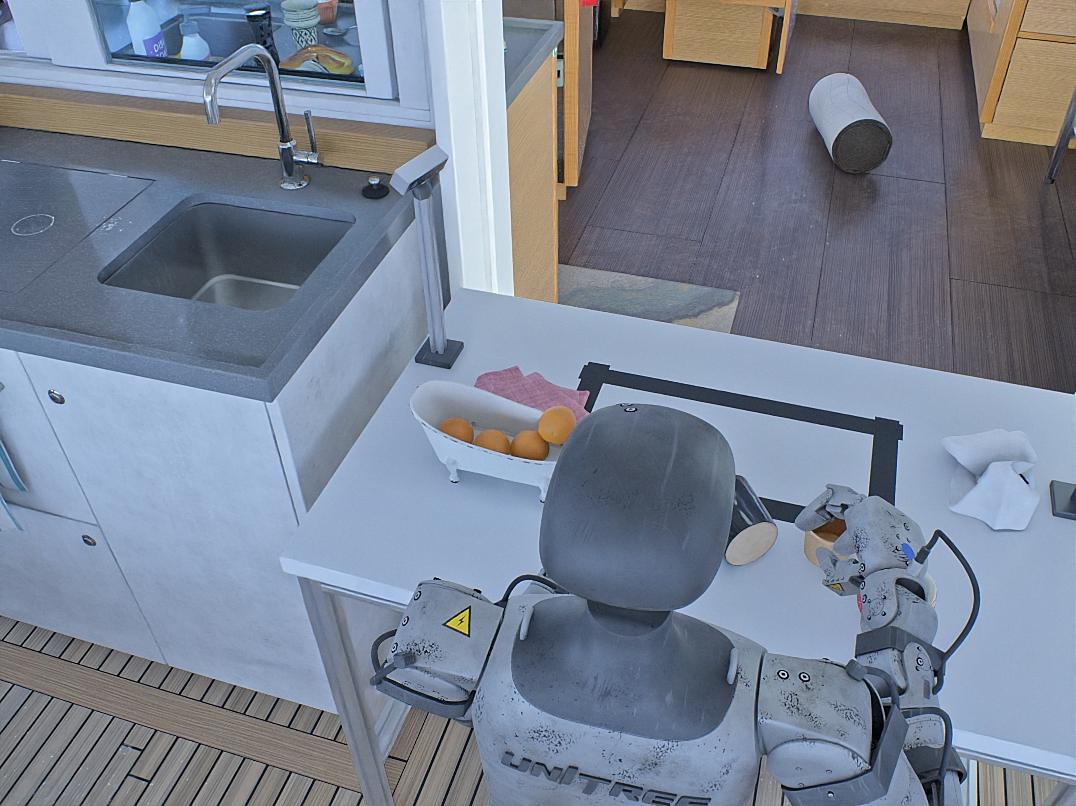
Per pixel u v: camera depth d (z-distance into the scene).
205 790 1.759
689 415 0.584
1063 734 0.990
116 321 1.325
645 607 0.521
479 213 1.682
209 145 1.707
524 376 1.455
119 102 1.725
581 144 3.388
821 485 1.272
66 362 1.328
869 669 0.665
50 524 1.644
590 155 3.666
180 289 1.616
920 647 0.803
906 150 3.667
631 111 3.963
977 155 3.632
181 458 1.394
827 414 1.378
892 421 1.365
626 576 0.513
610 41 4.569
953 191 3.420
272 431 1.292
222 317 1.327
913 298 2.917
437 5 1.360
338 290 1.358
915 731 0.767
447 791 1.754
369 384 1.523
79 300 1.366
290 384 1.271
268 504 1.404
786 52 4.237
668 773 0.629
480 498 1.265
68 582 1.768
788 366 1.463
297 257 1.634
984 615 1.108
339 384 1.417
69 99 1.743
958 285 2.967
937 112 3.927
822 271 3.036
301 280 1.662
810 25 4.707
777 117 3.902
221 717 1.875
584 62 3.276
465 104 1.518
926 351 2.718
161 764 1.799
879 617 0.829
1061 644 1.075
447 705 0.717
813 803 0.644
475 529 1.224
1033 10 3.360
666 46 4.306
